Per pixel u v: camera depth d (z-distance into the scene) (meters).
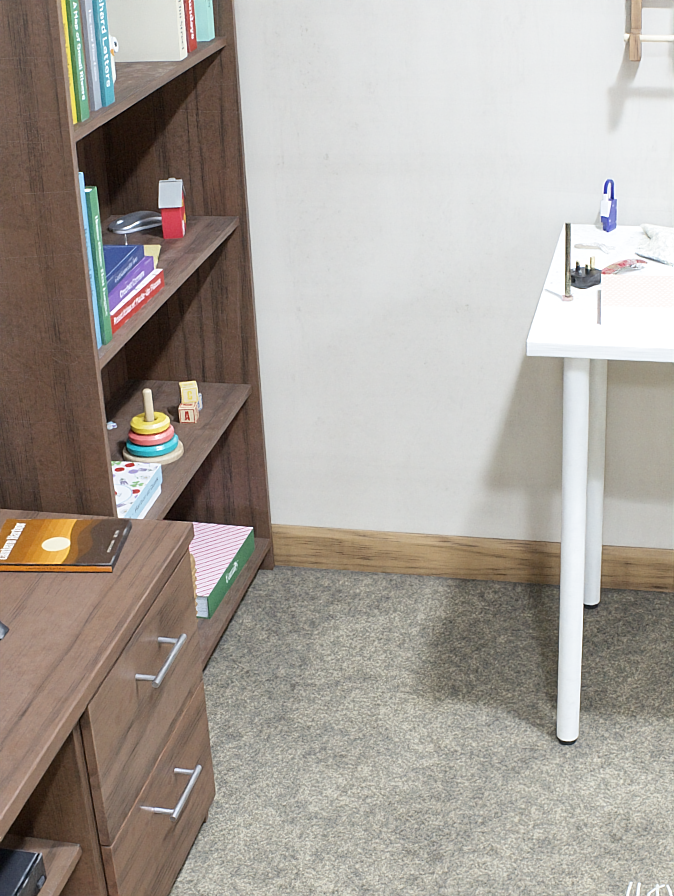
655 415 2.934
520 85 2.720
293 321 3.021
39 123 2.074
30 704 1.843
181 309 3.024
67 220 2.128
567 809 2.472
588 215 2.795
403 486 3.123
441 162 2.815
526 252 2.853
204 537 3.116
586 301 2.415
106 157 2.920
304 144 2.859
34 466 2.316
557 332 2.298
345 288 2.966
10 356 2.243
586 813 2.459
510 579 3.146
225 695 2.823
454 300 2.927
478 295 2.911
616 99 2.691
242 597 3.142
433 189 2.841
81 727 1.931
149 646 2.125
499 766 2.588
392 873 2.353
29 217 2.139
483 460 3.058
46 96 2.054
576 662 2.556
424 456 3.083
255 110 2.851
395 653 2.925
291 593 3.148
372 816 2.484
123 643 1.996
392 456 3.099
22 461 2.317
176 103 2.842
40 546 2.180
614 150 2.732
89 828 1.980
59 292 2.179
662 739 2.629
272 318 3.028
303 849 2.416
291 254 2.961
